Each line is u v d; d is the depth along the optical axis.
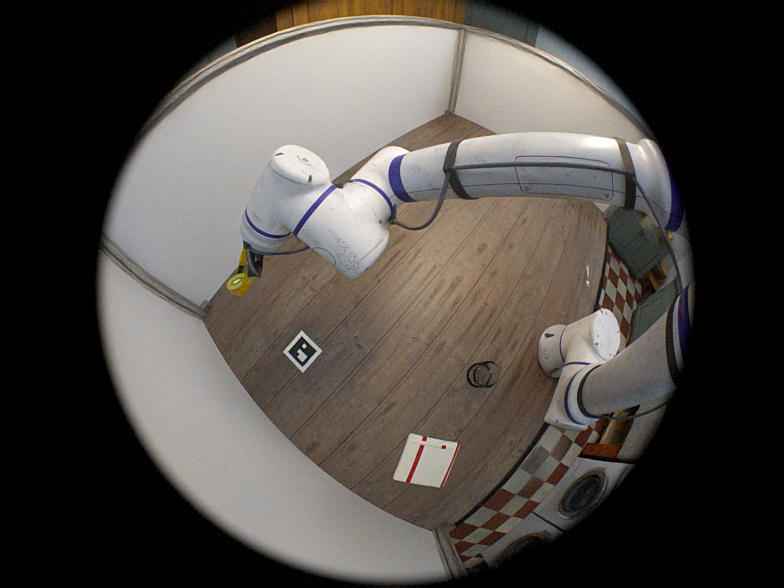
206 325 0.733
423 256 0.849
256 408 0.610
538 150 0.187
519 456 0.570
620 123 0.446
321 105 0.641
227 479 0.223
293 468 0.460
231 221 0.679
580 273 0.836
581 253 0.878
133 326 0.253
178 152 0.322
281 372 0.686
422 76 0.857
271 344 0.721
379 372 0.698
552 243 0.890
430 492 0.536
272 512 0.225
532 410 0.635
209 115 0.331
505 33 0.898
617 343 0.435
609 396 0.229
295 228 0.319
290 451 0.537
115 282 0.214
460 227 0.902
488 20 0.817
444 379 0.690
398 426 0.633
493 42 0.601
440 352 0.722
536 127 0.973
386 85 0.771
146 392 0.187
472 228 0.901
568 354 0.534
